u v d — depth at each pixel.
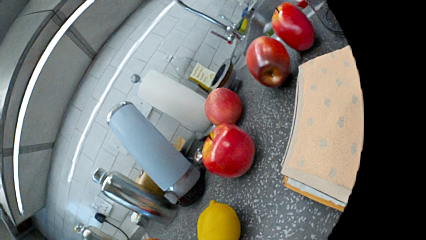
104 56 0.468
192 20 0.485
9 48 0.137
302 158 0.051
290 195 0.058
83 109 0.458
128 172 0.453
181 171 0.215
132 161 0.456
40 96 0.282
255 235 0.064
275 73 0.111
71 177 0.445
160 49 0.474
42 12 0.144
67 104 0.450
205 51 0.479
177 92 0.337
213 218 0.093
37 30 0.147
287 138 0.094
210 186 0.202
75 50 0.340
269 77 0.121
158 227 0.277
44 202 0.418
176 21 0.483
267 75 0.121
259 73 0.123
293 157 0.063
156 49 0.474
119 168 0.453
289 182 0.062
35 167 0.335
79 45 0.343
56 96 0.364
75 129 0.454
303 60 0.082
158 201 0.255
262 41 0.106
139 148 0.230
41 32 0.164
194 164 0.332
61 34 0.231
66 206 0.435
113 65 0.468
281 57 0.092
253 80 0.225
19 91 0.184
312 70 0.052
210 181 0.212
